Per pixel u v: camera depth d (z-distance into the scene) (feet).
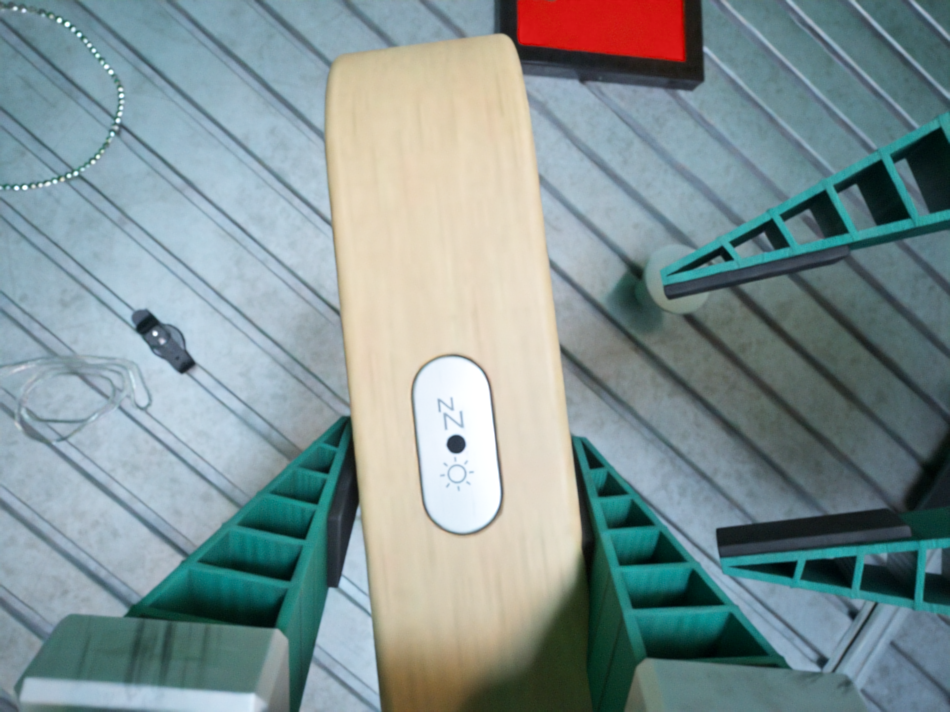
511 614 0.376
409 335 0.388
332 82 0.423
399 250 0.391
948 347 1.963
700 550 1.786
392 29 1.745
